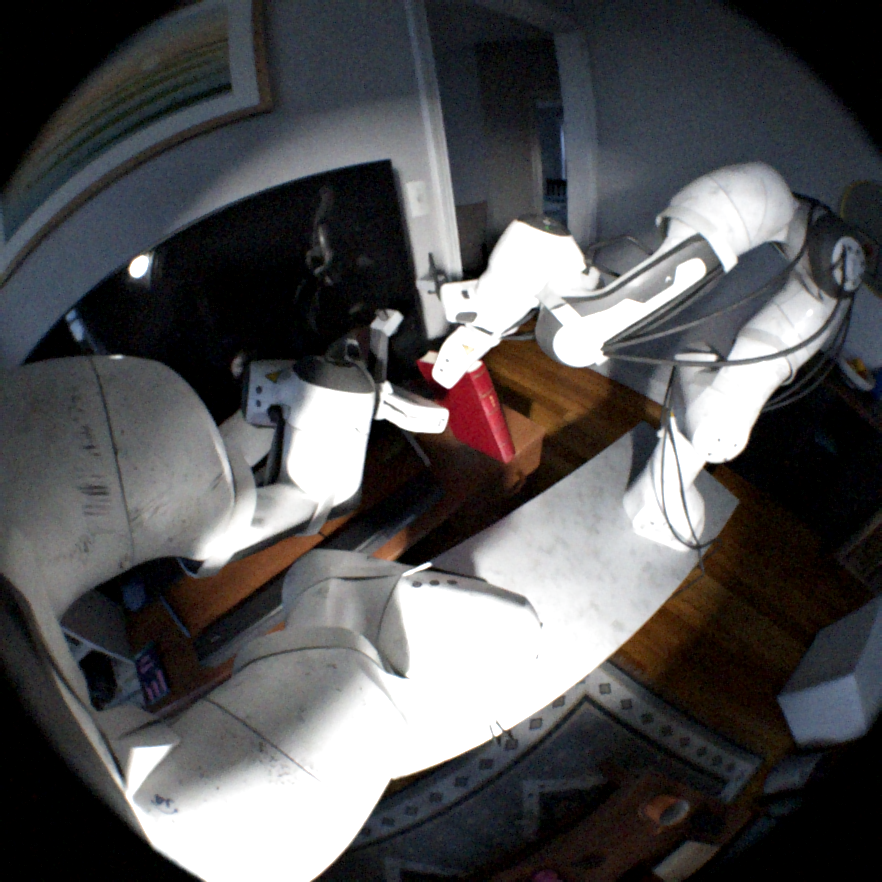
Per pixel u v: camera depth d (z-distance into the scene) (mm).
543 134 4240
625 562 575
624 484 710
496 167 2277
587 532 641
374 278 601
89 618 358
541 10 404
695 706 636
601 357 341
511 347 2356
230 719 74
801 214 147
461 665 197
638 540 604
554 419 1777
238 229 371
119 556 74
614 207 1283
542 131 4201
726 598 906
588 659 453
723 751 422
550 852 223
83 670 307
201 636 486
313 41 285
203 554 148
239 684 101
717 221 213
